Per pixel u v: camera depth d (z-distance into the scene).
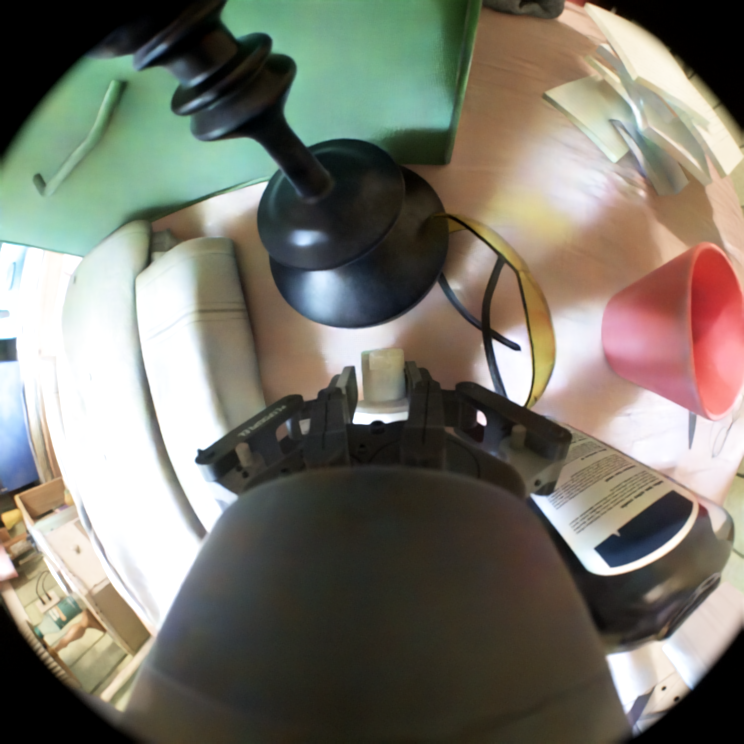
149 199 0.154
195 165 0.132
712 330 0.091
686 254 0.070
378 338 0.183
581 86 0.116
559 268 0.162
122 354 0.155
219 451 0.080
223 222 0.184
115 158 0.085
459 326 0.176
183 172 0.136
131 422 0.159
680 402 0.091
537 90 0.134
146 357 0.150
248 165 0.150
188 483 0.158
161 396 0.152
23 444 0.475
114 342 0.154
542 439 0.072
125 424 0.162
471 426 0.116
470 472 0.065
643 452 0.167
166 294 0.143
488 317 0.147
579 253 0.158
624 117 0.114
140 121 0.067
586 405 0.171
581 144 0.140
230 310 0.165
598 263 0.156
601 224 0.151
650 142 0.105
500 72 0.135
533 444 0.076
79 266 0.161
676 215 0.131
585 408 0.171
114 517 0.218
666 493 0.051
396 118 0.115
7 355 0.523
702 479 0.157
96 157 0.073
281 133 0.058
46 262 0.498
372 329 0.182
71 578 0.257
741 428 0.138
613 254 0.153
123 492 0.191
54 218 0.101
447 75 0.076
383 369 0.148
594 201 0.148
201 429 0.151
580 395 0.171
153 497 0.167
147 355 0.149
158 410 0.153
